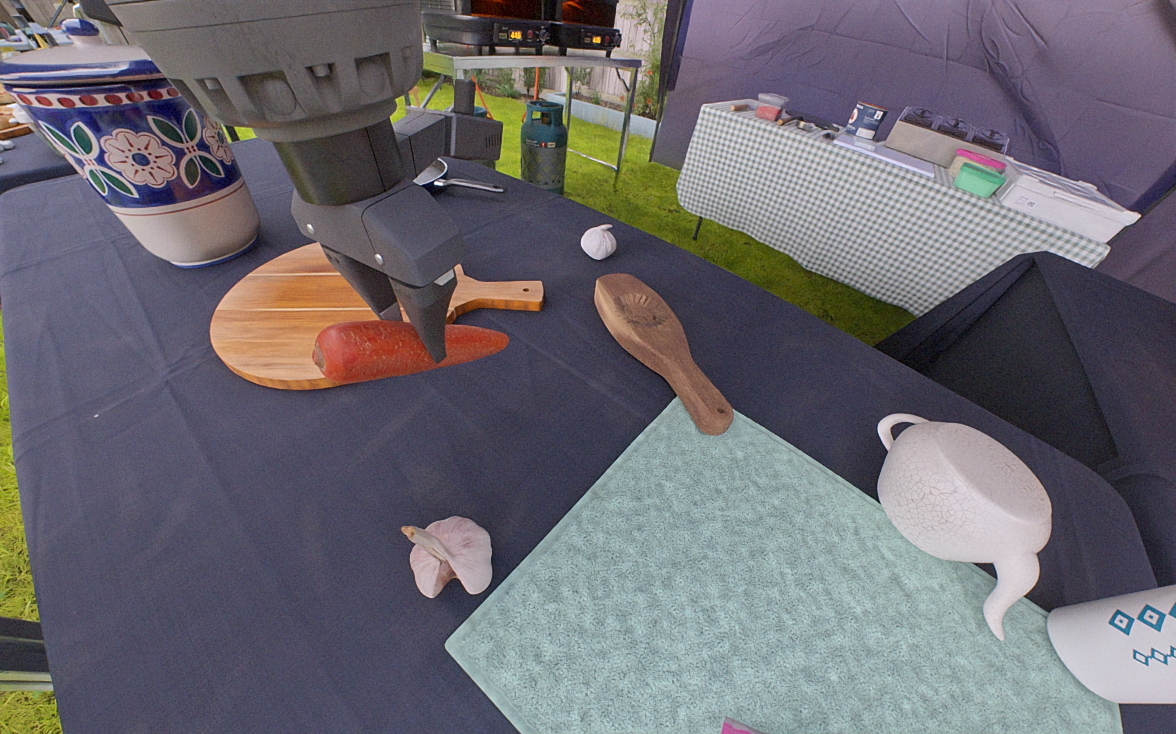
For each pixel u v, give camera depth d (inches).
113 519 9.69
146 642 7.96
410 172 7.35
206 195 16.20
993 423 16.51
